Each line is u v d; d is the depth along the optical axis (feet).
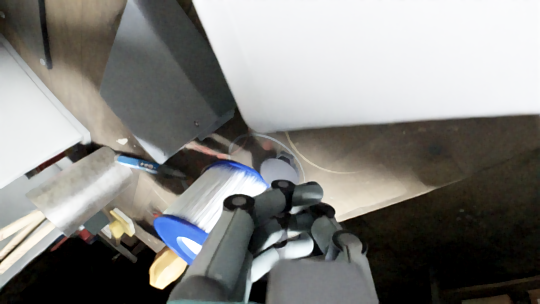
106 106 0.837
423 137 0.402
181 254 0.676
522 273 3.711
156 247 2.018
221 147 0.675
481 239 3.718
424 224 4.101
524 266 3.599
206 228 0.498
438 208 3.754
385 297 6.389
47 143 0.919
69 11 0.599
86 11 0.569
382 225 4.598
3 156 0.771
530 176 2.719
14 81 0.909
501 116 0.320
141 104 0.520
